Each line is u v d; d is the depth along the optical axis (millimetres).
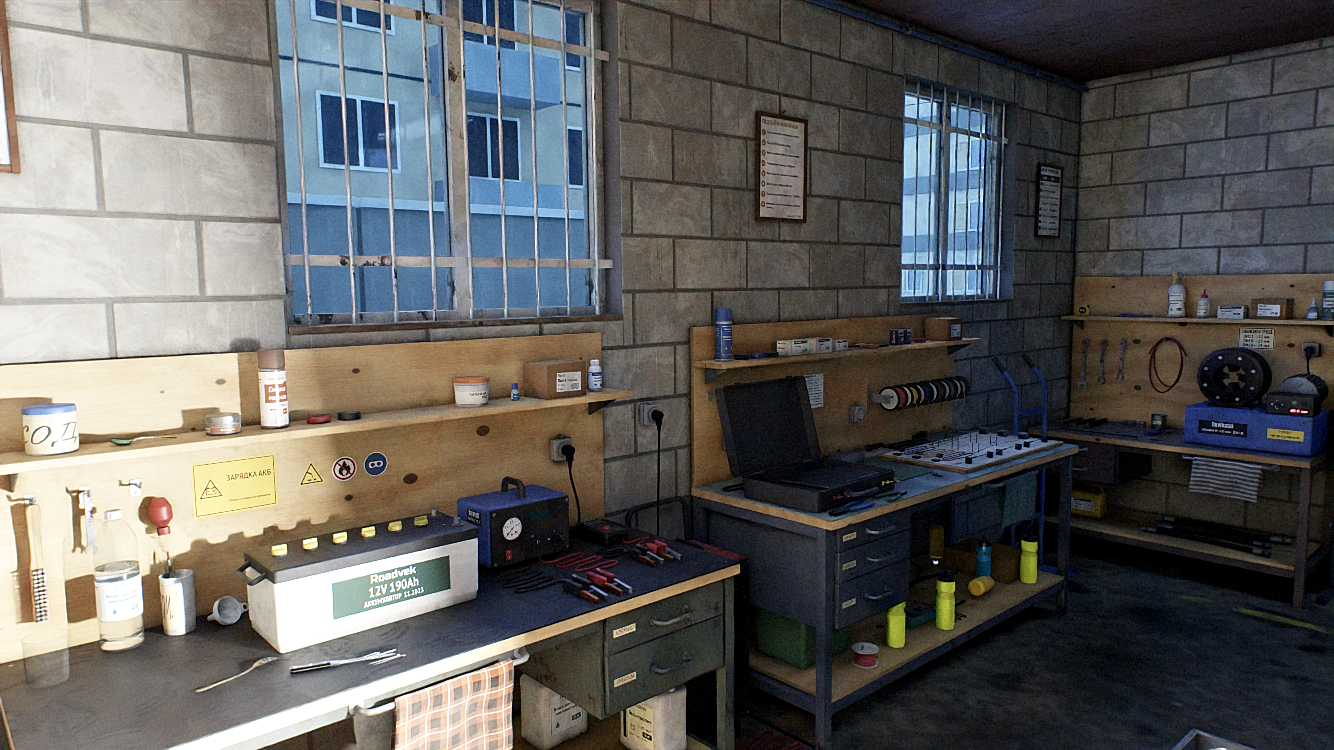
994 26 4183
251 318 2241
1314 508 4668
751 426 3322
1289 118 4620
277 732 1714
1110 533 4908
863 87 3911
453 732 1897
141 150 2055
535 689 2630
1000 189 4919
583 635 2213
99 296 2020
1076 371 5517
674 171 3187
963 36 4345
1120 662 3677
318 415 2287
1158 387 5168
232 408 2202
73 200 1974
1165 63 4954
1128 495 5366
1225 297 4876
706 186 3303
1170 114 5035
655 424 3208
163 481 2110
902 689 3447
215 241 2172
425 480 2572
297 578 1956
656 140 3115
